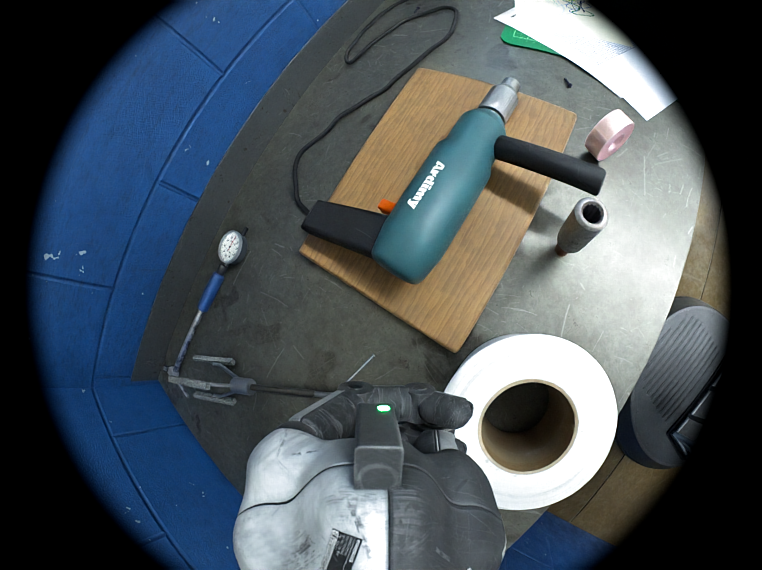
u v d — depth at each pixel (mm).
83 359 359
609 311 270
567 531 762
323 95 472
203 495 373
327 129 439
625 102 281
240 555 71
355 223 322
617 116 228
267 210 468
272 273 441
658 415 587
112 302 383
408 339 350
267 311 434
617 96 286
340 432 137
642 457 600
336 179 426
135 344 456
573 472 175
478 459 205
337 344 383
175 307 502
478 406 213
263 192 480
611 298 271
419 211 269
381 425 88
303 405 387
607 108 291
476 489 97
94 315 358
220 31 303
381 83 430
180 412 487
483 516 87
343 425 140
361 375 364
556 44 324
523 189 308
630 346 254
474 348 321
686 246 237
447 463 106
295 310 415
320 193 432
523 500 186
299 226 436
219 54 328
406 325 354
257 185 489
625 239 271
